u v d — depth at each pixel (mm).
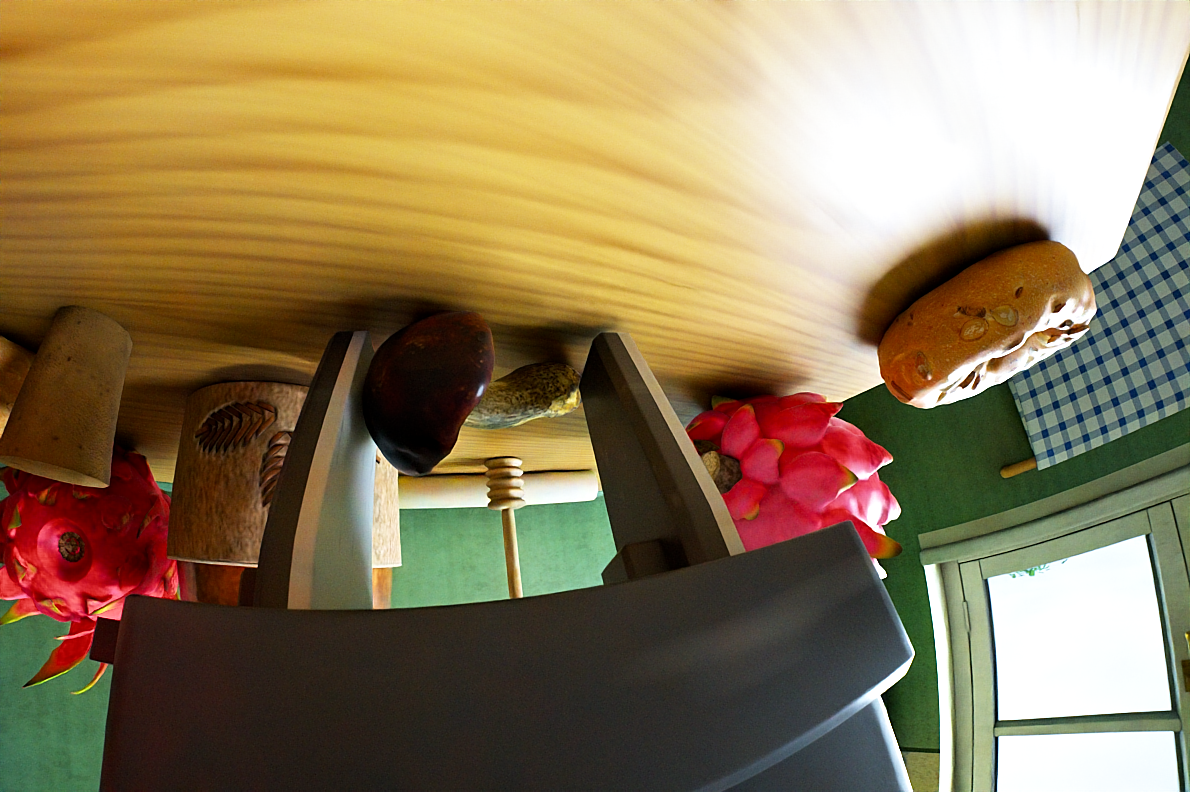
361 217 53
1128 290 240
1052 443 350
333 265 61
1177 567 194
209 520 73
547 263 72
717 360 124
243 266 55
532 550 359
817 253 77
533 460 216
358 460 67
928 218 66
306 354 85
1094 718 237
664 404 77
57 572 62
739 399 166
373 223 55
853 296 95
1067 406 332
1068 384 332
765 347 120
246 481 81
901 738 487
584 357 110
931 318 88
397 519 125
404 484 207
